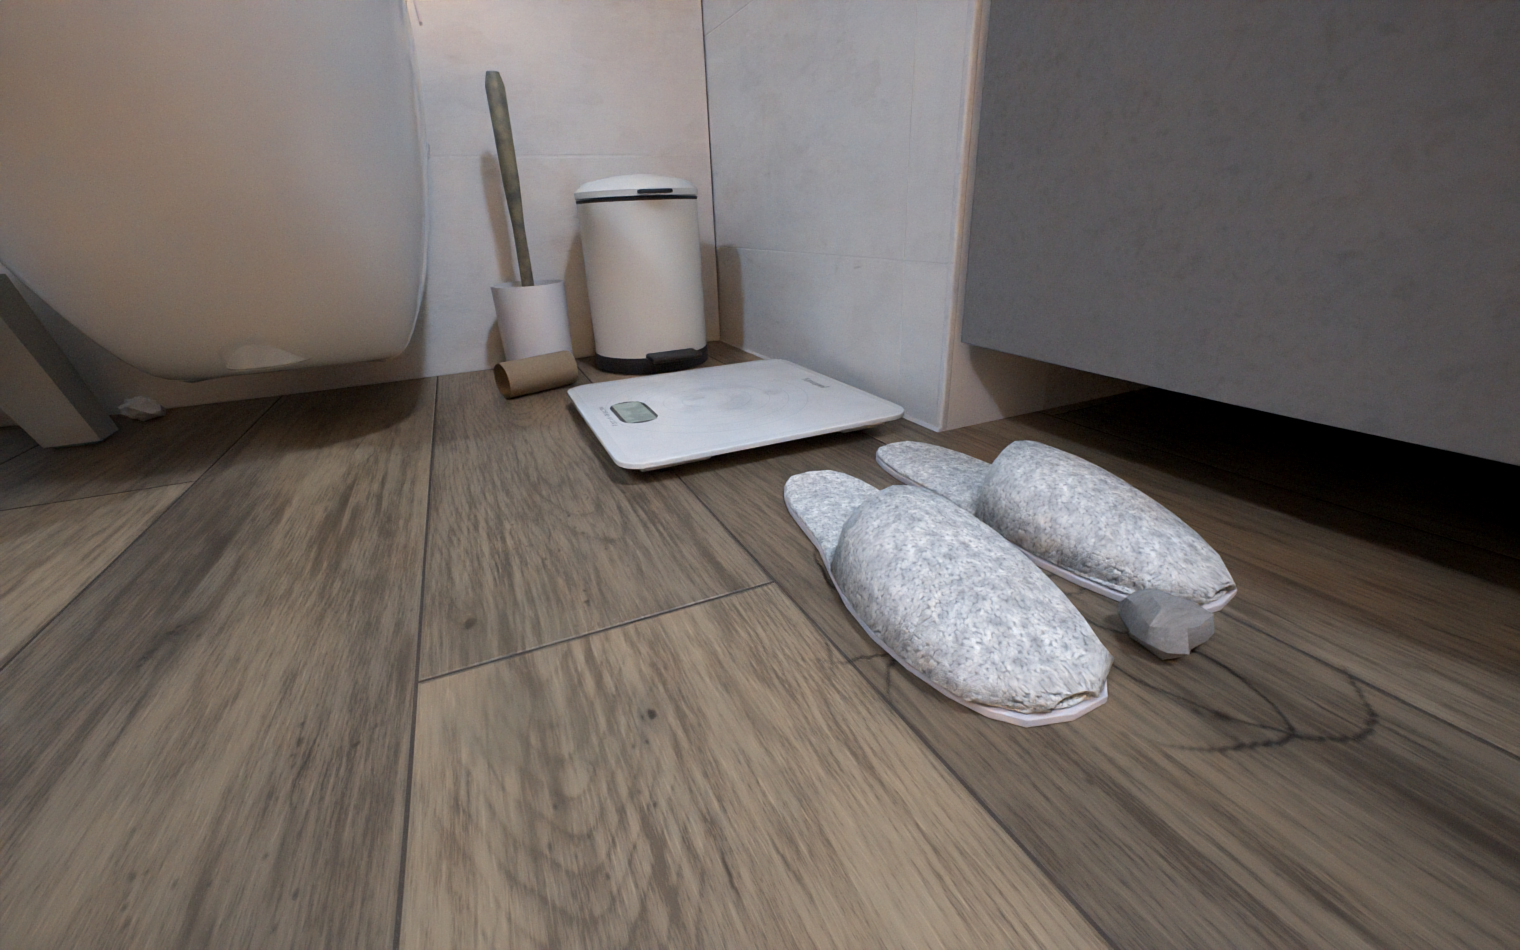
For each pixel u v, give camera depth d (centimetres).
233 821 23.5
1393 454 51.4
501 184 88.0
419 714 28.3
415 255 59.7
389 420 72.3
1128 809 22.4
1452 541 38.6
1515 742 24.6
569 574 39.2
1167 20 36.5
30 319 63.7
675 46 91.3
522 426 68.1
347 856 22.0
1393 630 31.0
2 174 38.7
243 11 37.8
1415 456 50.9
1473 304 27.8
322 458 61.0
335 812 23.7
